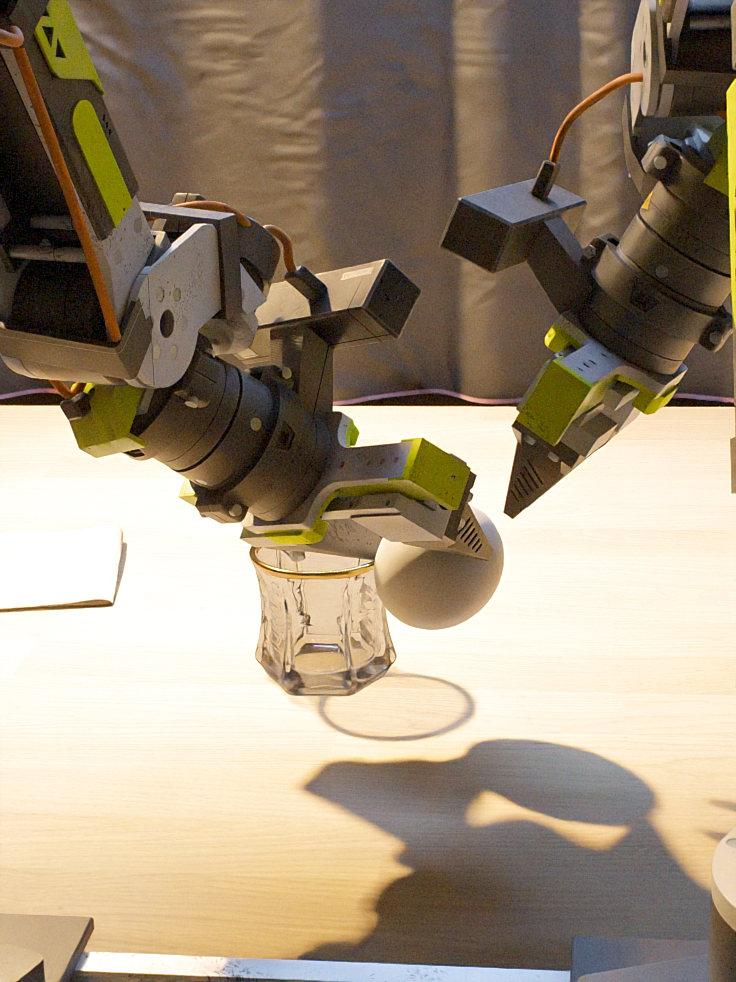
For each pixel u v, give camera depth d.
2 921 0.744
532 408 0.837
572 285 0.902
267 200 1.574
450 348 1.611
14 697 1.059
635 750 0.970
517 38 1.503
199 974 0.715
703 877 0.848
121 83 1.566
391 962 0.791
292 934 0.815
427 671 1.074
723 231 0.856
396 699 1.039
